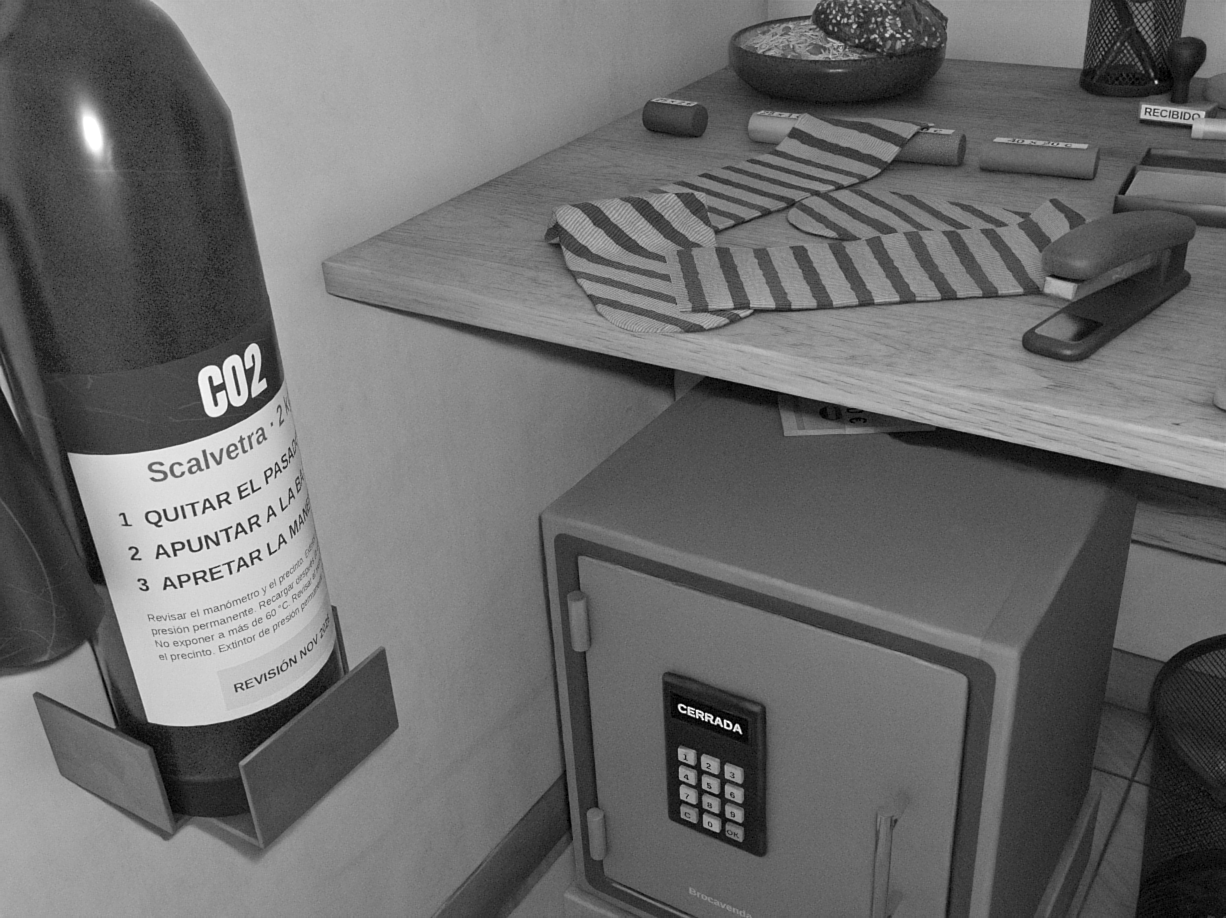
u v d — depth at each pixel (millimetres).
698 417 1145
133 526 672
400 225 962
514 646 1255
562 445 1247
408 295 874
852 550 952
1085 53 1177
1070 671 1031
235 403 669
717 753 1026
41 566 638
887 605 892
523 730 1306
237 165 652
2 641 641
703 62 1312
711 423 1134
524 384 1169
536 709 1319
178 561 685
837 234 885
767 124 1076
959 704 888
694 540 975
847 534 971
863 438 1096
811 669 946
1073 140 1053
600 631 1051
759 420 1134
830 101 1173
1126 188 922
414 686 1130
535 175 1050
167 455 656
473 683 1208
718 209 942
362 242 934
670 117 1114
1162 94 1157
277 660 742
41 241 597
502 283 851
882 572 926
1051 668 953
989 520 977
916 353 727
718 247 866
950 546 950
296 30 852
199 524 680
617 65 1181
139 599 696
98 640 734
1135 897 1313
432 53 968
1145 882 1290
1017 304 777
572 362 1229
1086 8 1234
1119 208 890
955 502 1001
